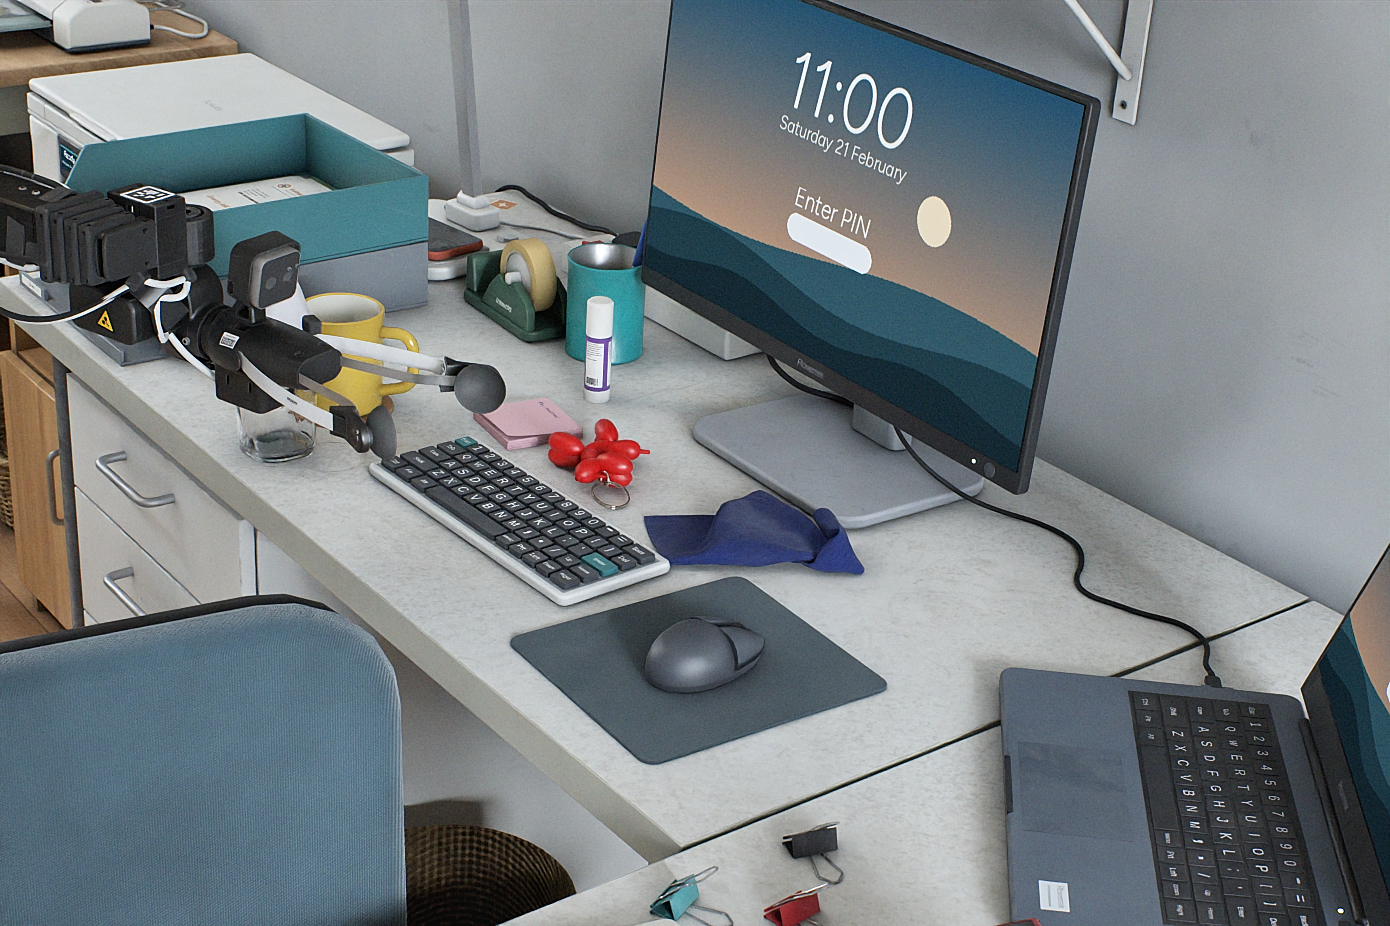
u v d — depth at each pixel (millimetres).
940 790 1504
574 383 2109
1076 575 1797
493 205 2576
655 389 2108
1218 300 1837
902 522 1877
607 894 1374
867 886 1398
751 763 1520
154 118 2638
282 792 1314
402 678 2176
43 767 1228
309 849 1341
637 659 1635
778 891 1388
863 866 1418
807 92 1863
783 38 1879
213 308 1691
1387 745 1429
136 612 2156
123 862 1279
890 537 1850
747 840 1436
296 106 2718
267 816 1315
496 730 1598
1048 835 1435
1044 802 1470
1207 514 1900
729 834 1441
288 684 1284
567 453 1921
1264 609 1771
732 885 1391
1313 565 1818
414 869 2203
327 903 1364
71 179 2245
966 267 1732
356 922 1382
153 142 2287
